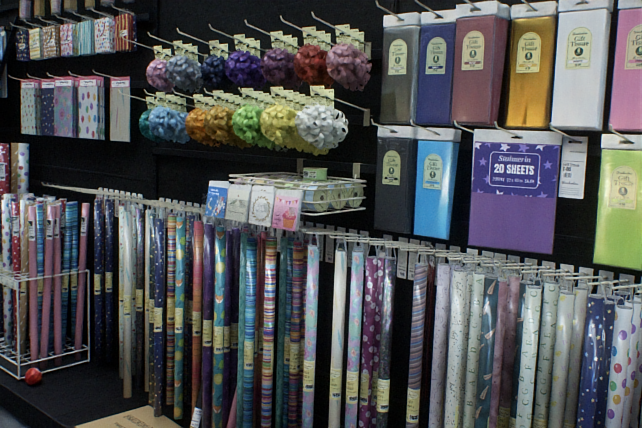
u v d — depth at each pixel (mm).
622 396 1368
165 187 2762
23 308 3004
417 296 1682
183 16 2607
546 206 1609
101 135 2937
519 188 1633
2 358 3110
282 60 2030
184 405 2719
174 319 2525
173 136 2411
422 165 1818
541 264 1689
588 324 1363
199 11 2538
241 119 1989
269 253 1964
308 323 1859
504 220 1657
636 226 1462
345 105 2086
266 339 1997
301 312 2096
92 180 3156
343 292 1800
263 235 2200
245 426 2100
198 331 2382
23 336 3022
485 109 1647
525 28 1609
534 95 1605
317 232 1918
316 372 2243
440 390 1695
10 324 3136
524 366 1473
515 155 1630
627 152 1464
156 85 2517
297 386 2116
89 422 2516
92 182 3157
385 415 1781
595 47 1486
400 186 1854
